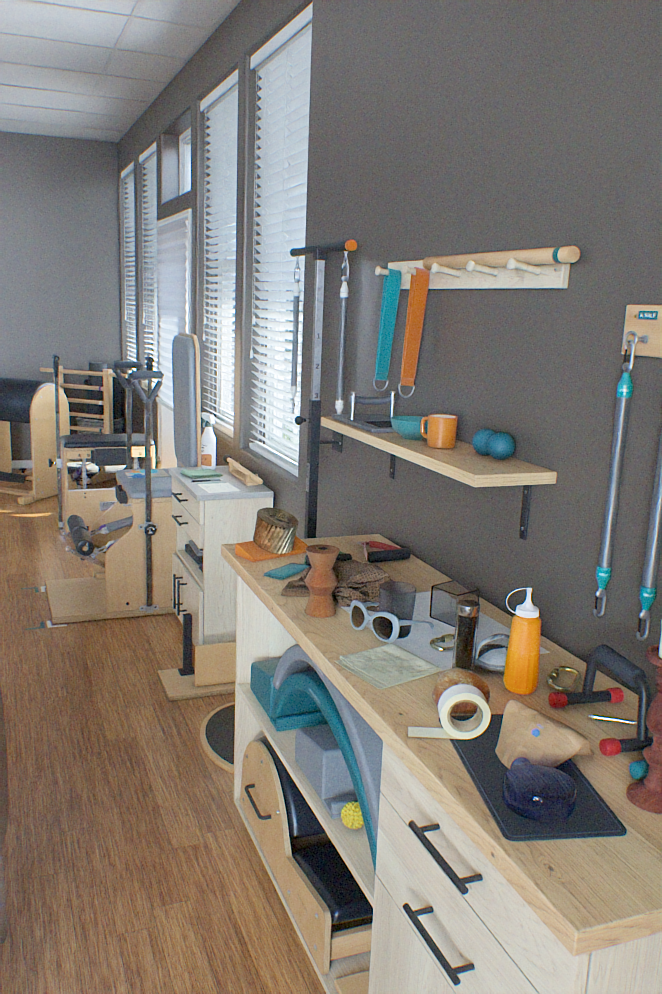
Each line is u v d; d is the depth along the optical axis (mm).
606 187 1645
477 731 1404
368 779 1722
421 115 2320
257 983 2027
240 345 4116
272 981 2035
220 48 4200
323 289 2841
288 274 3609
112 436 5752
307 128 3310
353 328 2822
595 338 1695
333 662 1697
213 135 4631
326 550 1921
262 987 2016
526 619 1563
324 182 3002
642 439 1585
